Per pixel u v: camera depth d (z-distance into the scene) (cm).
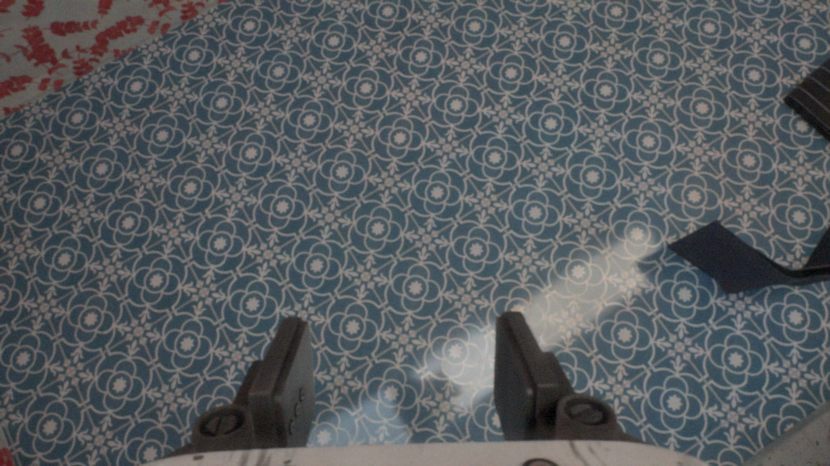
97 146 66.3
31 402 57.9
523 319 14.5
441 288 59.7
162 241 62.5
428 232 61.6
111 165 65.5
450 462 7.6
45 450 56.5
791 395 55.2
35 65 64.0
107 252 62.3
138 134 66.5
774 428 54.4
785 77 65.4
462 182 63.1
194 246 62.2
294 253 61.5
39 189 64.9
